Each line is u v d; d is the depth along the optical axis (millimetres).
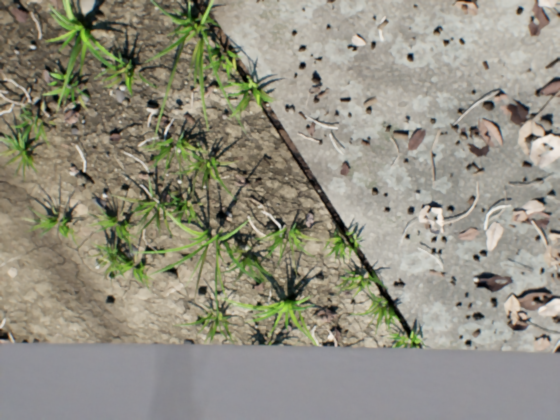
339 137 1268
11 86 1330
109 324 1511
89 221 1417
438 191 1280
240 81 1232
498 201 1271
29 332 1544
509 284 1329
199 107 1290
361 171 1287
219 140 1307
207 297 1442
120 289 1468
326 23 1196
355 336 1430
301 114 1262
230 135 1301
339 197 1313
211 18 1227
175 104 1296
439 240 1316
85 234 1431
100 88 1305
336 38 1203
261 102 1271
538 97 1192
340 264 1370
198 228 1387
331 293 1399
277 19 1205
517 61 1175
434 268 1339
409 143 1251
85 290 1487
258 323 1447
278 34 1215
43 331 1537
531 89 1189
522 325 1355
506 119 1213
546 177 1242
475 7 1151
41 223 1440
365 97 1234
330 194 1313
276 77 1244
